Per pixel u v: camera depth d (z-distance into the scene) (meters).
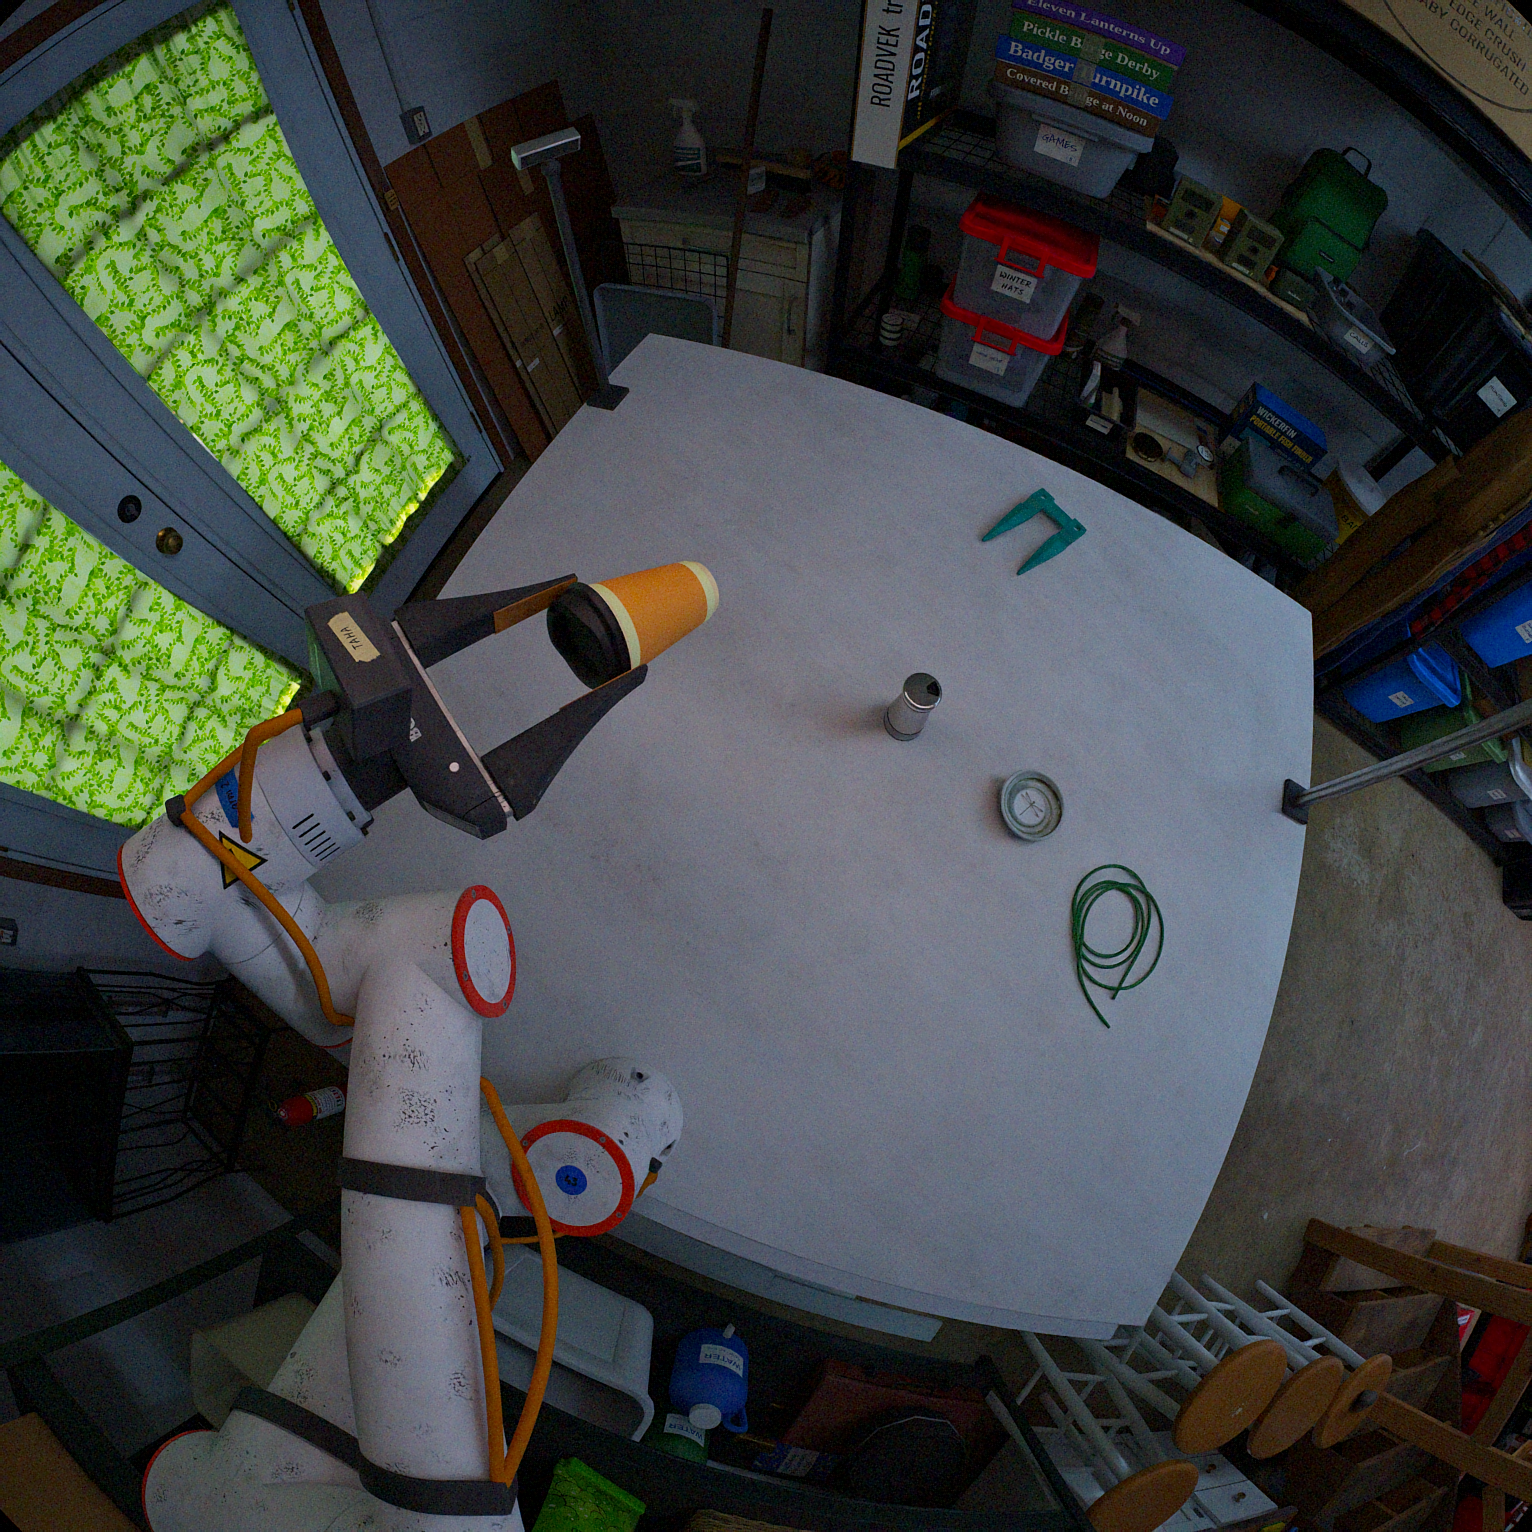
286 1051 1.429
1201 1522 0.448
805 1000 0.679
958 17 0.566
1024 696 0.787
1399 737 1.633
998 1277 0.570
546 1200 0.426
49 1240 0.432
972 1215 0.598
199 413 0.816
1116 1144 0.617
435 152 0.920
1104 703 0.786
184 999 1.287
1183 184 0.661
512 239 1.328
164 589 0.928
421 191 0.976
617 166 1.526
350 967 0.275
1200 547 0.875
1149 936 0.694
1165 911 0.703
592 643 0.383
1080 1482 0.749
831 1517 0.524
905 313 1.514
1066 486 0.899
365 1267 0.173
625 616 0.372
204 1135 1.283
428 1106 0.236
